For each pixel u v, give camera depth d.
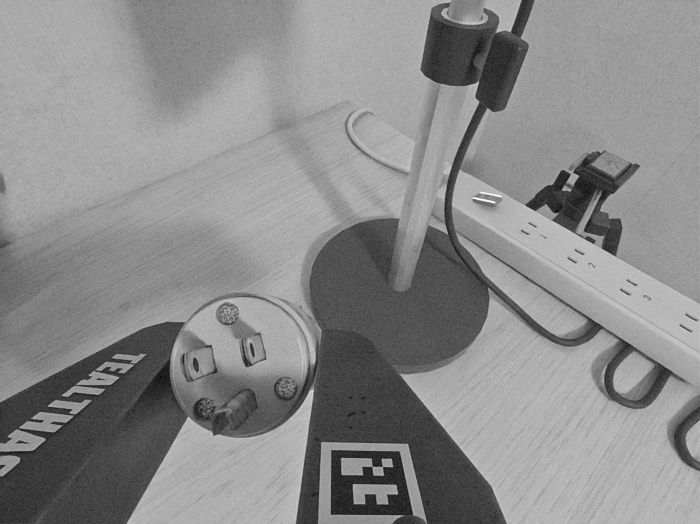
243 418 0.083
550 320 0.302
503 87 0.145
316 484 0.066
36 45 0.269
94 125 0.325
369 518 0.061
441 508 0.064
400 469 0.070
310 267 0.324
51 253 0.320
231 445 0.236
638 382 0.274
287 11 0.379
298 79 0.438
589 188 0.555
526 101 0.756
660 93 0.595
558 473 0.235
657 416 0.260
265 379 0.097
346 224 0.356
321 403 0.087
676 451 0.246
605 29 0.604
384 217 0.364
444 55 0.155
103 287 0.302
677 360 0.265
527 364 0.279
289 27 0.391
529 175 0.834
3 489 0.062
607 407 0.262
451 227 0.275
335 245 0.319
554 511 0.223
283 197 0.375
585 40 0.632
